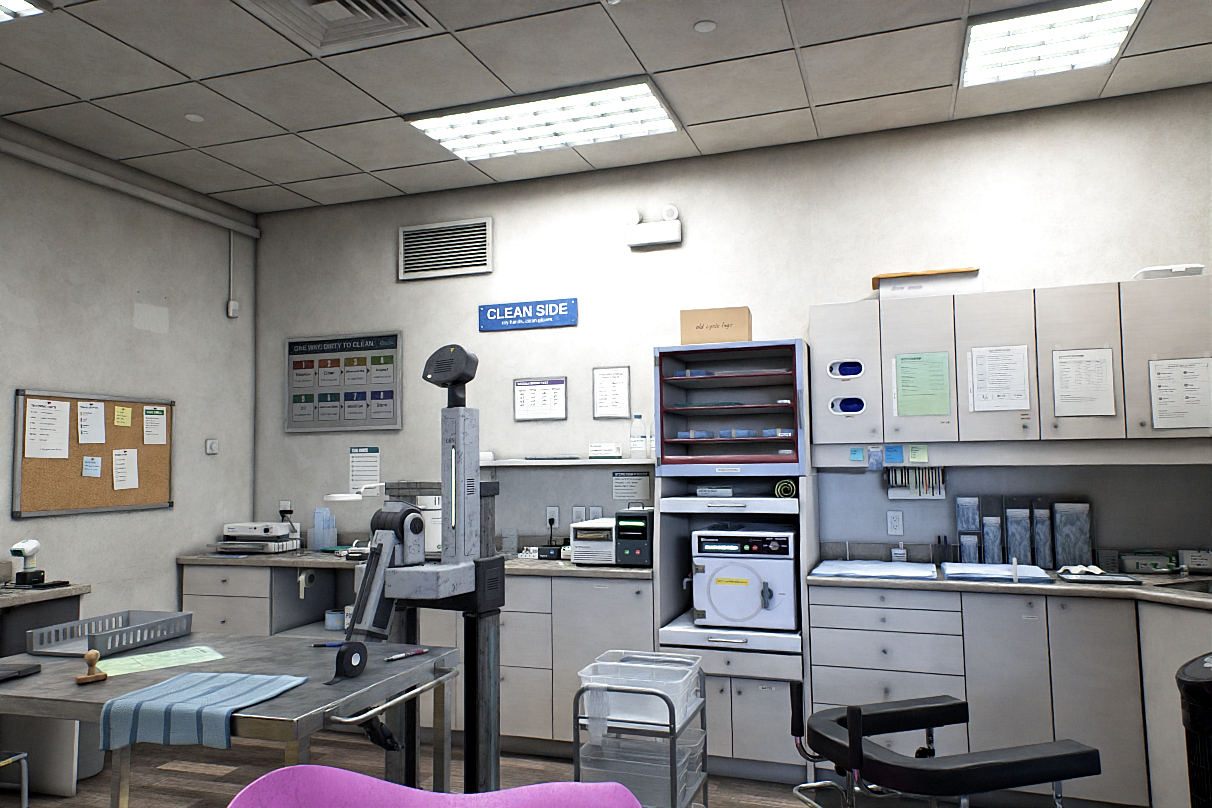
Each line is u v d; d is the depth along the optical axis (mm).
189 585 4941
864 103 4013
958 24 3310
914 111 4118
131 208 4757
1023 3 3174
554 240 4932
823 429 4048
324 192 5203
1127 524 3916
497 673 2920
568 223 4909
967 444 3857
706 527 4170
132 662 2337
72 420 4366
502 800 1806
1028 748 1774
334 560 4628
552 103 3949
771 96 3914
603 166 4796
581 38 3356
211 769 4110
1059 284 4057
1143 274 3720
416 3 3093
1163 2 3202
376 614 2687
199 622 4903
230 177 4926
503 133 4227
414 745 3060
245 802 1447
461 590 2761
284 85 3748
